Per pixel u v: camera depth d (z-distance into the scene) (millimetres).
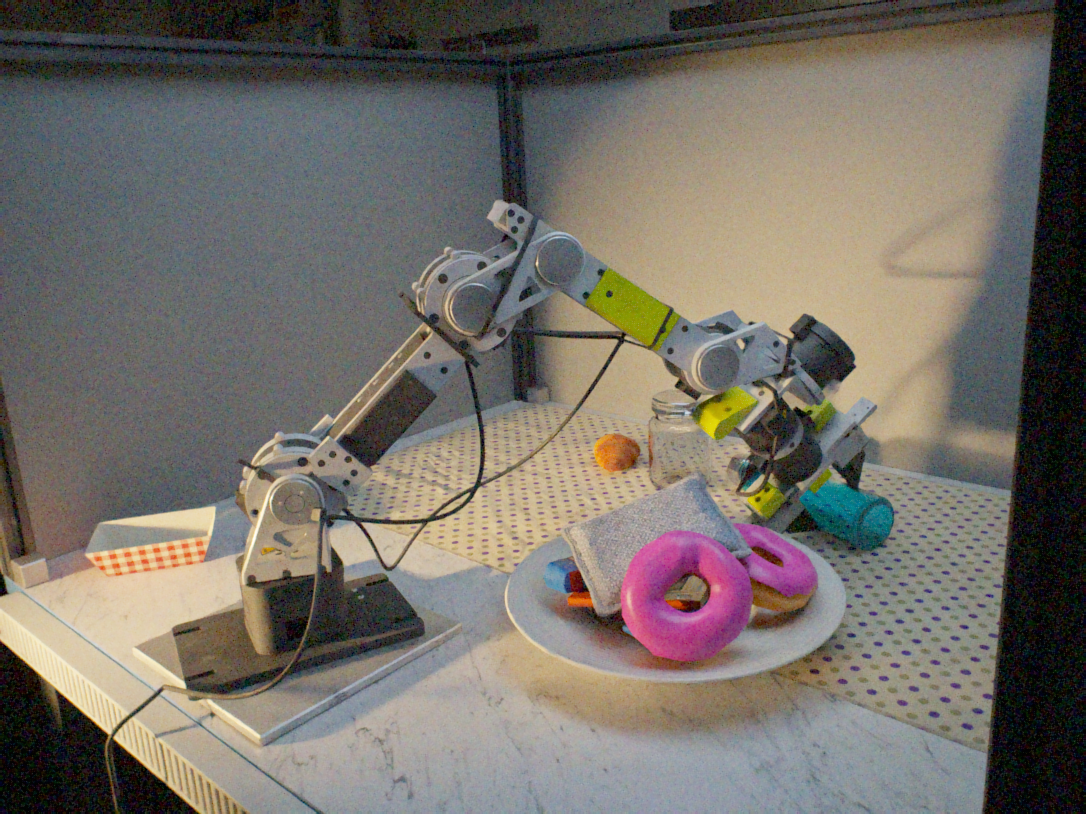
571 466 1296
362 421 788
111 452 1116
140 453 1143
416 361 791
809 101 1195
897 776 648
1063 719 287
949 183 1103
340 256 1326
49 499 1069
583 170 1465
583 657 743
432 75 1406
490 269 780
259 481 785
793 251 1257
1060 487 279
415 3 2707
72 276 1054
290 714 739
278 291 1257
